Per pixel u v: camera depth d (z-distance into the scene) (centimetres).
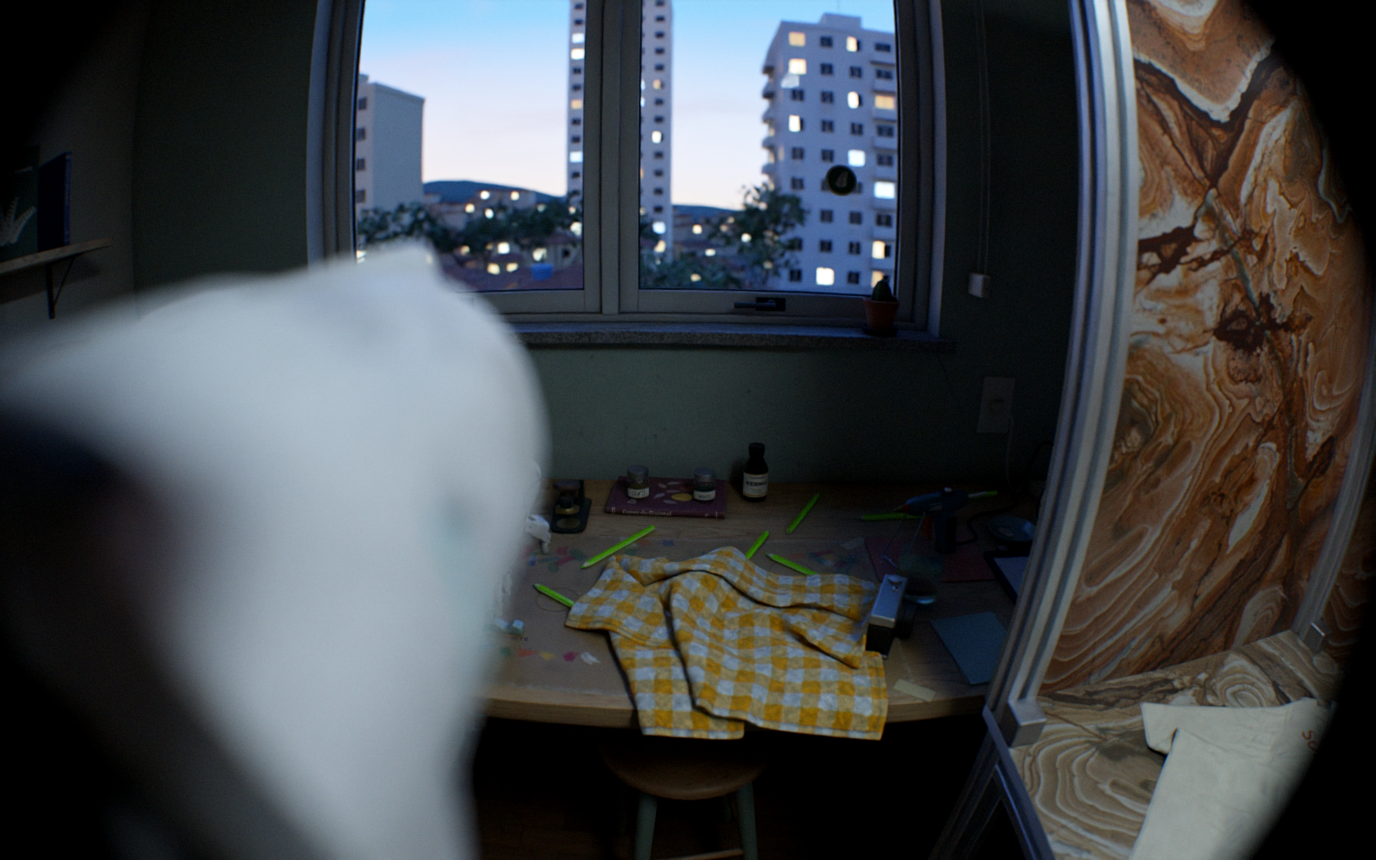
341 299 11.3
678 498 122.4
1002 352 124.2
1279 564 57.4
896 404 128.6
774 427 131.0
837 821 130.3
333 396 8.0
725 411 130.3
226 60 105.5
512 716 72.2
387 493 8.0
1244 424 51.5
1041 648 56.6
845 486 131.0
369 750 5.8
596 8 112.7
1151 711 55.4
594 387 129.5
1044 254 117.0
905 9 109.7
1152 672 62.1
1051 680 62.3
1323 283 45.0
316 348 8.5
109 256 111.3
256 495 5.8
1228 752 43.0
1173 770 45.6
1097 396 47.6
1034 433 129.5
